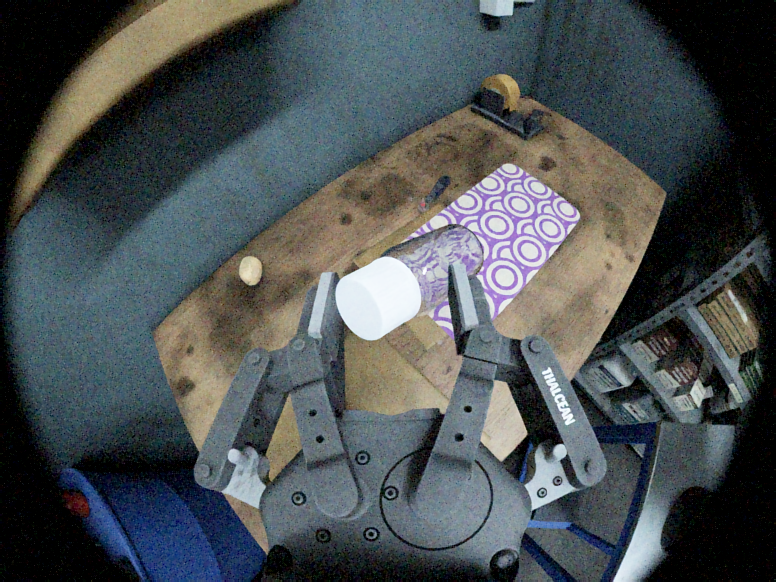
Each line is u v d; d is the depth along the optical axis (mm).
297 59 342
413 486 68
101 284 336
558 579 346
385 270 124
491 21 479
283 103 390
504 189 531
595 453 64
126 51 107
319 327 113
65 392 341
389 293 118
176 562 355
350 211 546
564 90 717
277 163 471
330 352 122
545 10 516
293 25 289
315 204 565
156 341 473
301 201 578
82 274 294
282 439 380
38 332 244
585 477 59
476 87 652
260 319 469
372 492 69
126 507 365
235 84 311
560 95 745
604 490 873
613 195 508
